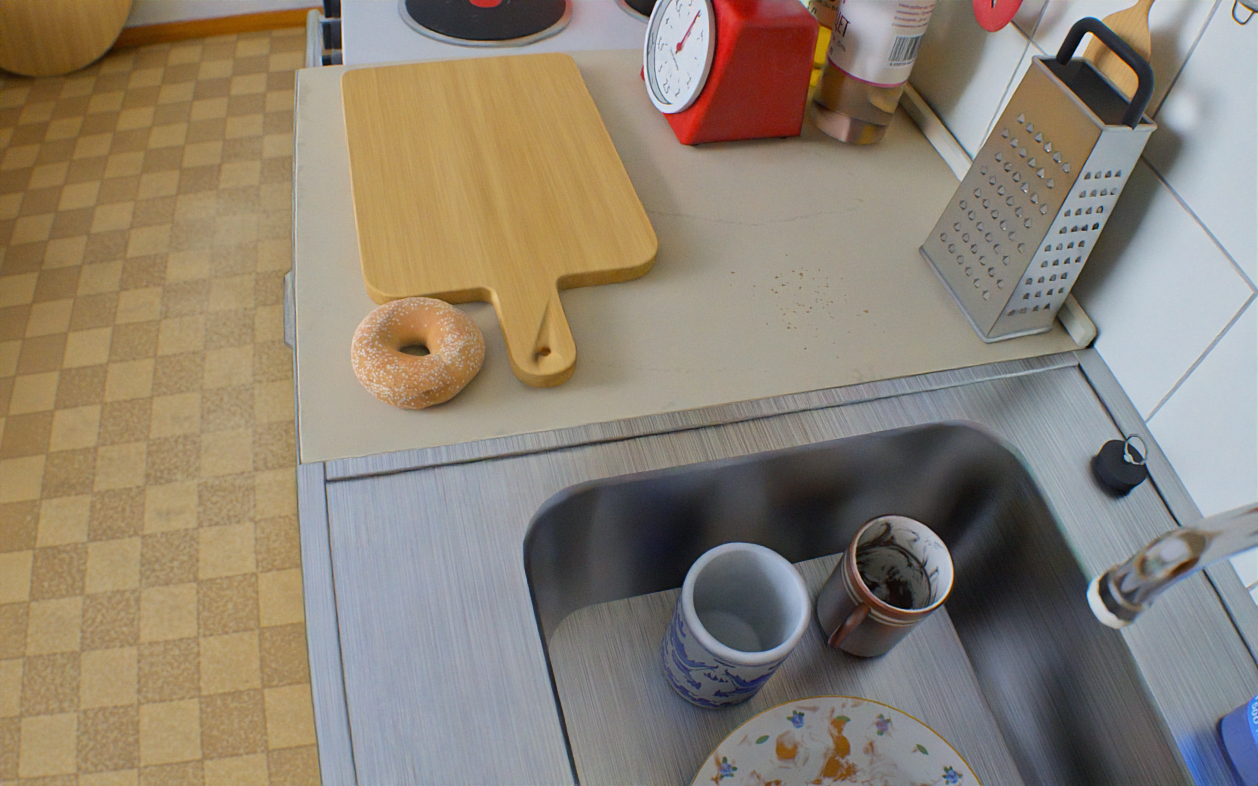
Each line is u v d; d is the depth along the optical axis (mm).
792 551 669
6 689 1141
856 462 596
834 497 625
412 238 618
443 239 621
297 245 623
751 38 672
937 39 795
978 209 631
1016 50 690
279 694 1220
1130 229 602
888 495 648
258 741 1170
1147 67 485
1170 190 559
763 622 611
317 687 423
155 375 1551
